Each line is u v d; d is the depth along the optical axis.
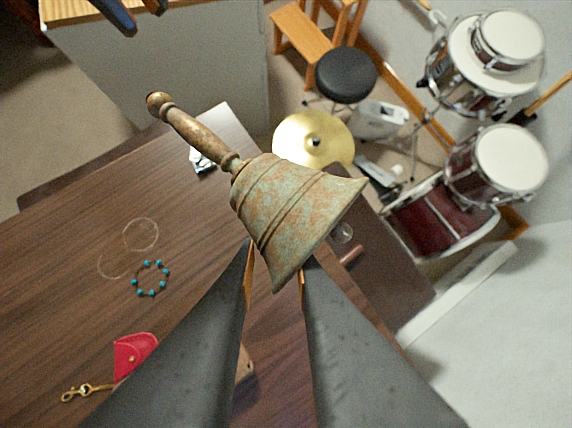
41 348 0.396
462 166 0.865
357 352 0.072
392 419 0.056
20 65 1.477
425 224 1.024
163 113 0.165
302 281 0.103
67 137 1.393
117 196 0.458
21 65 1.477
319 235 0.106
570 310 0.741
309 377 0.409
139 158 0.477
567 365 0.612
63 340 0.401
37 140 1.379
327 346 0.074
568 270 0.888
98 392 0.387
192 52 0.842
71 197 0.453
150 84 0.917
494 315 0.918
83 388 0.384
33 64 1.483
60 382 0.387
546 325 0.747
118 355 0.392
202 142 0.158
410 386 0.063
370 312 0.437
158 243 0.443
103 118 1.431
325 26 1.672
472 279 1.151
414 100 1.495
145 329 0.411
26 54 1.496
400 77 1.504
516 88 0.792
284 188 0.127
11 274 0.418
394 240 0.656
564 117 0.972
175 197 0.464
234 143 0.495
